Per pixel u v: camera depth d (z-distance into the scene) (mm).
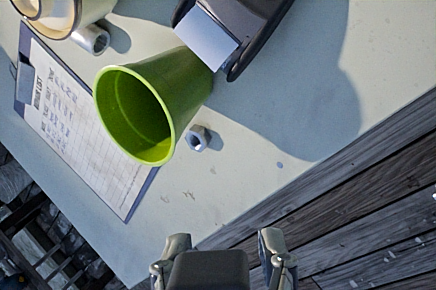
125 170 734
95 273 3425
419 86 388
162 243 795
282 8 389
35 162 937
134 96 527
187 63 489
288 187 1759
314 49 429
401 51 382
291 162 519
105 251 958
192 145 585
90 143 756
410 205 1473
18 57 755
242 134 543
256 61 476
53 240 3598
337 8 396
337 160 1554
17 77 772
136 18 549
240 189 597
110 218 865
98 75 463
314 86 450
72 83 695
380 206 1549
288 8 413
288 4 399
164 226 761
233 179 595
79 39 577
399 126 1355
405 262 1606
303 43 433
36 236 3581
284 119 493
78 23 489
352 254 1739
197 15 421
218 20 418
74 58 667
